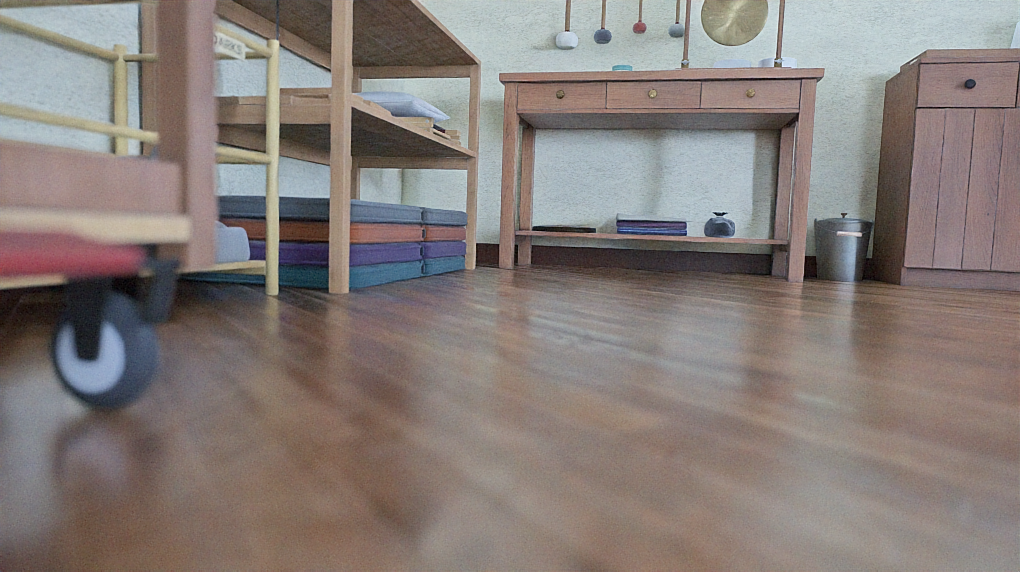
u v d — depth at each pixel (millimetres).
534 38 3257
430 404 643
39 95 1440
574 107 2775
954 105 2537
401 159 2778
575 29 3214
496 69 3307
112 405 580
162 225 547
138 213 534
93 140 1582
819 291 2203
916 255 2601
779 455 527
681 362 897
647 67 3157
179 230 566
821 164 3030
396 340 994
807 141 2594
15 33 1380
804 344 1086
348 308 1349
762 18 2742
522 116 2900
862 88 2972
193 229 581
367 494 424
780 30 2724
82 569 323
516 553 354
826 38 2988
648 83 2706
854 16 2958
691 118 2808
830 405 692
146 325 565
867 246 2795
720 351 993
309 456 489
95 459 469
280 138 2289
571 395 697
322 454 494
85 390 579
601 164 3234
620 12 3164
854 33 2963
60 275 464
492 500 422
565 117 2889
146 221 529
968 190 2548
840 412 665
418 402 649
